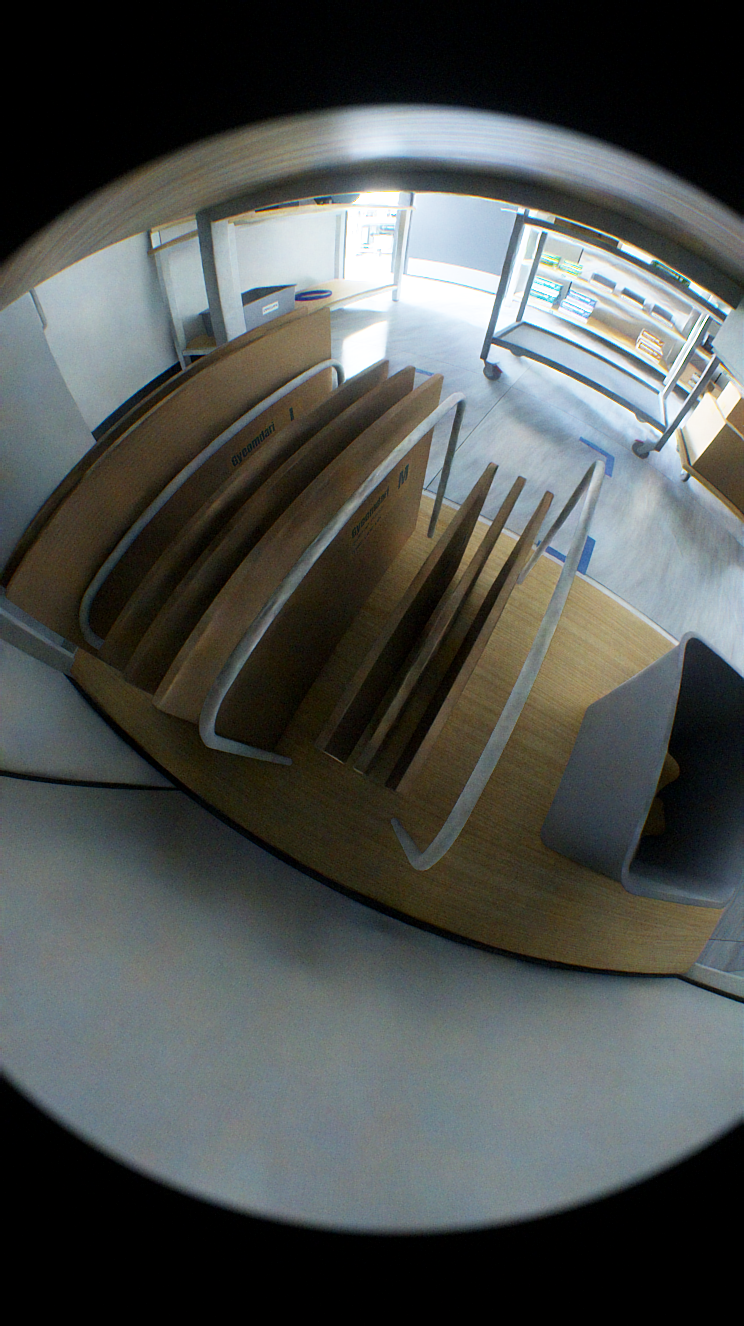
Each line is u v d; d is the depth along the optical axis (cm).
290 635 41.1
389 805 55.9
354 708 35.8
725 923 62.1
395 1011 26.0
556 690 62.6
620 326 143.4
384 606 64.5
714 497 110.4
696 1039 14.7
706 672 39.8
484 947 57.7
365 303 138.3
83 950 11.1
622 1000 37.8
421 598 40.1
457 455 96.8
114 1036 5.9
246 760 56.0
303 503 28.5
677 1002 33.1
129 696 56.9
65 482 20.8
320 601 44.4
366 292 119.3
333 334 120.3
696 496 107.5
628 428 114.5
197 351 97.2
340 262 113.7
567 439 105.0
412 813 55.7
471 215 83.4
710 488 95.3
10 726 26.4
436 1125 7.8
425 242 126.7
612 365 101.4
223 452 36.7
